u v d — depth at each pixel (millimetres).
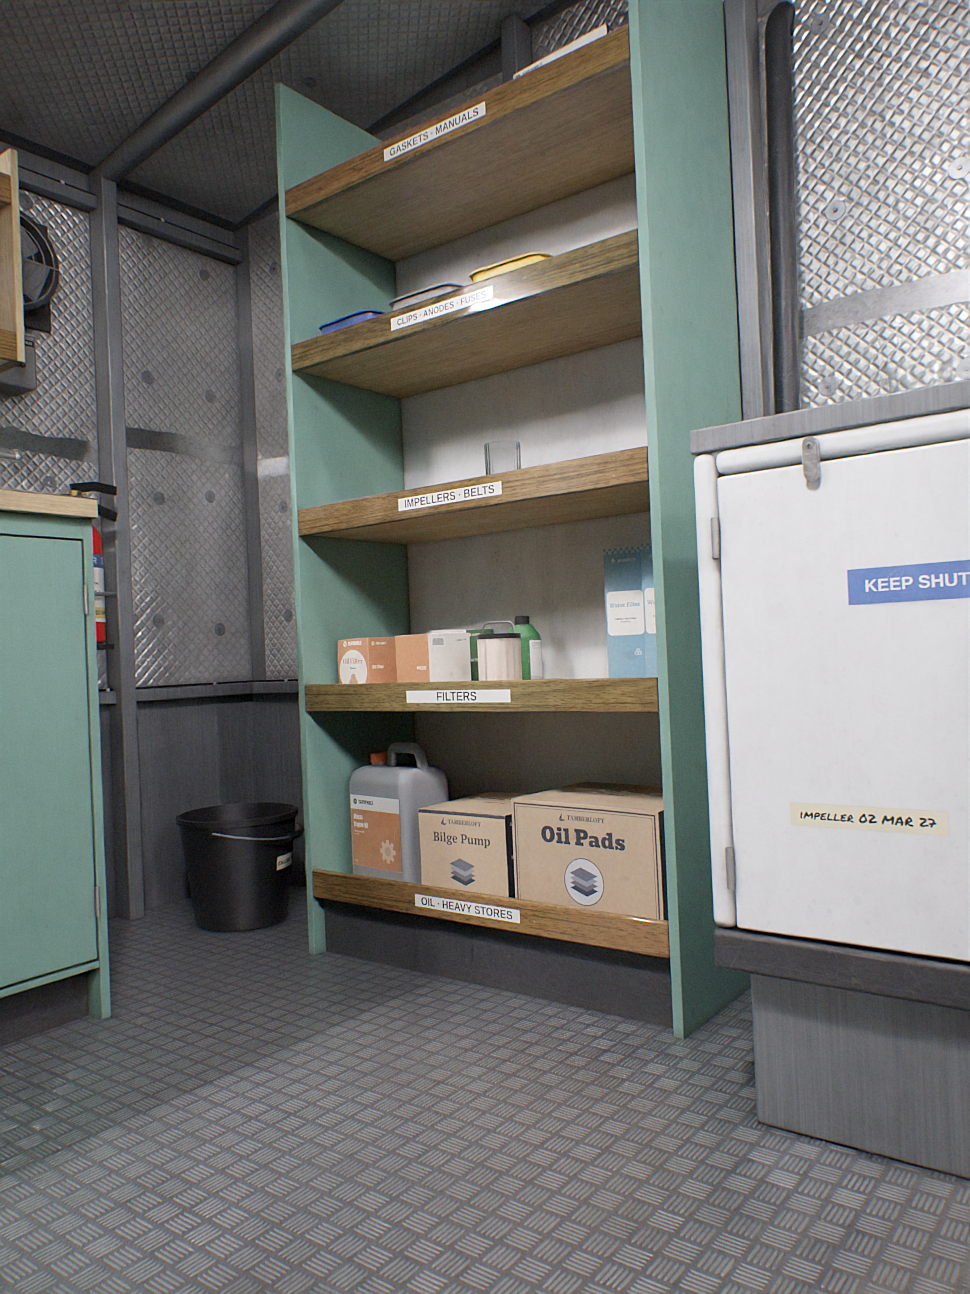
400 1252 979
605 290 1624
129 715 2327
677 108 1591
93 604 1682
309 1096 1338
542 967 1671
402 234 2108
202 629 2567
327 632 2040
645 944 1515
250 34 1986
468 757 2150
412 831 1916
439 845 1831
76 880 1637
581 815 1641
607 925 1556
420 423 2219
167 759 2474
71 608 1650
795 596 1126
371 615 2147
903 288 1639
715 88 1721
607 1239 986
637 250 1502
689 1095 1293
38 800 1591
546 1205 1051
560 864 1670
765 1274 921
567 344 1902
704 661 1199
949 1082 1072
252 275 2663
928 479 1037
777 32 1702
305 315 2026
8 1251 1009
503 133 1715
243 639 2674
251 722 2692
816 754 1115
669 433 1520
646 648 1703
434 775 1967
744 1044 1450
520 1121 1242
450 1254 972
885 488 1063
